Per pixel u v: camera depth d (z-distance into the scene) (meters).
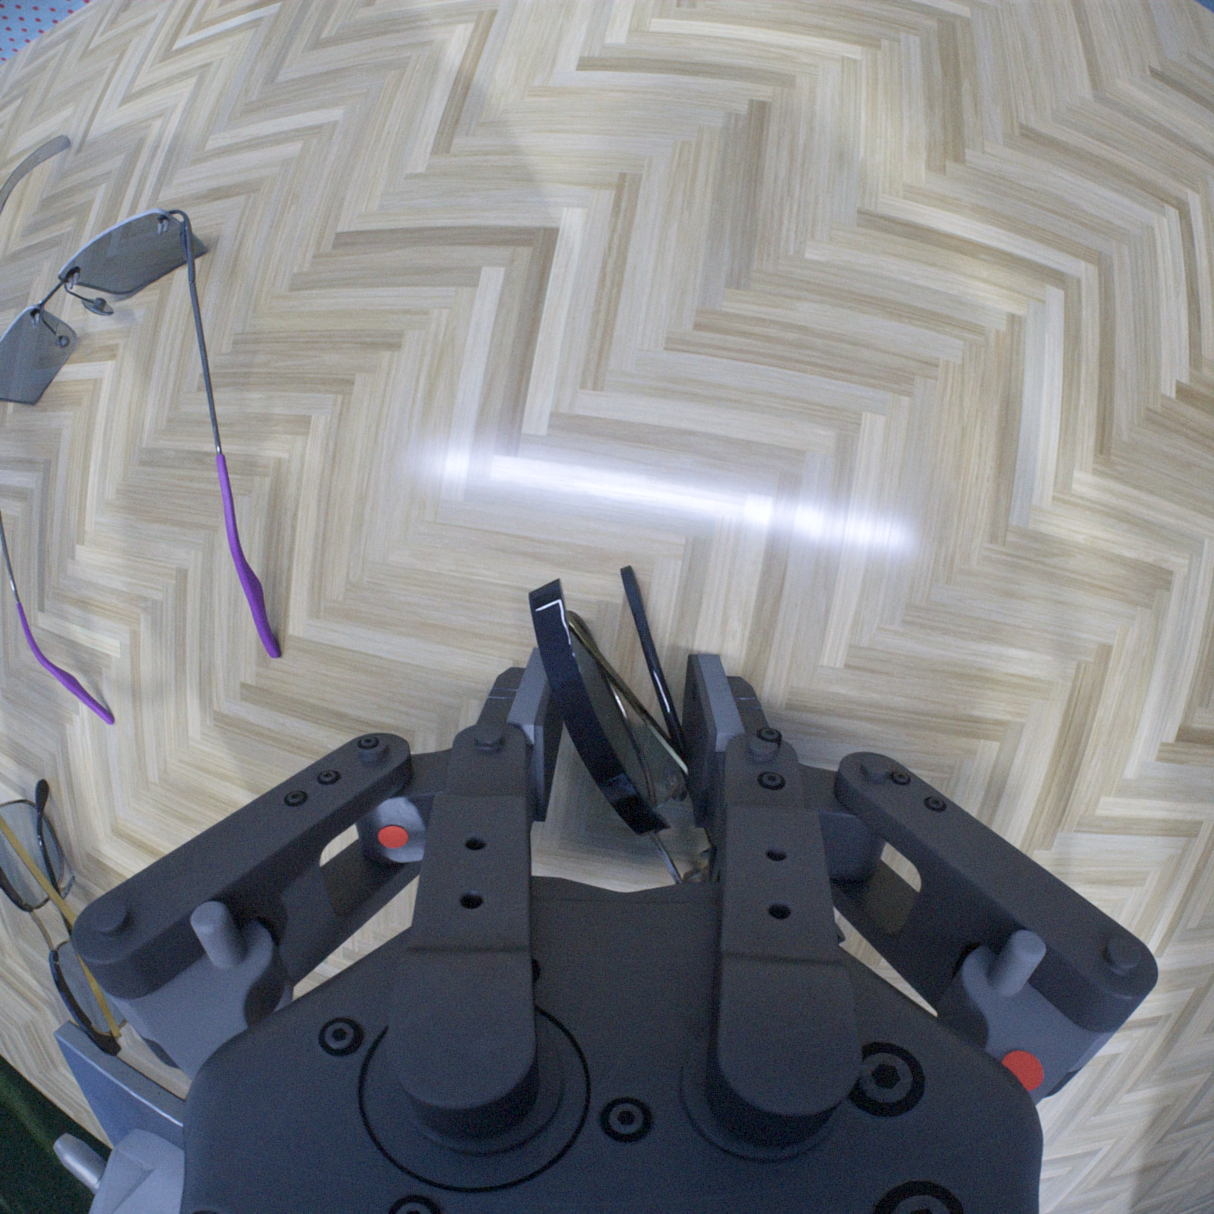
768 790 0.083
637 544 0.146
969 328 0.128
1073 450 0.128
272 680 0.164
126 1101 0.205
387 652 0.158
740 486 0.141
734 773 0.087
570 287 0.140
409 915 0.169
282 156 0.144
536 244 0.139
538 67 0.132
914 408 0.133
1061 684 0.136
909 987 0.152
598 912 0.062
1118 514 0.128
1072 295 0.122
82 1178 0.162
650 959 0.056
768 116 0.127
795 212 0.130
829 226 0.130
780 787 0.084
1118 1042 0.145
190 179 0.148
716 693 0.114
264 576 0.160
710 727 0.102
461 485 0.150
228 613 0.164
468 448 0.148
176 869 0.058
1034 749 0.139
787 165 0.128
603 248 0.138
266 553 0.159
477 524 0.150
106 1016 0.172
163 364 0.157
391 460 0.151
